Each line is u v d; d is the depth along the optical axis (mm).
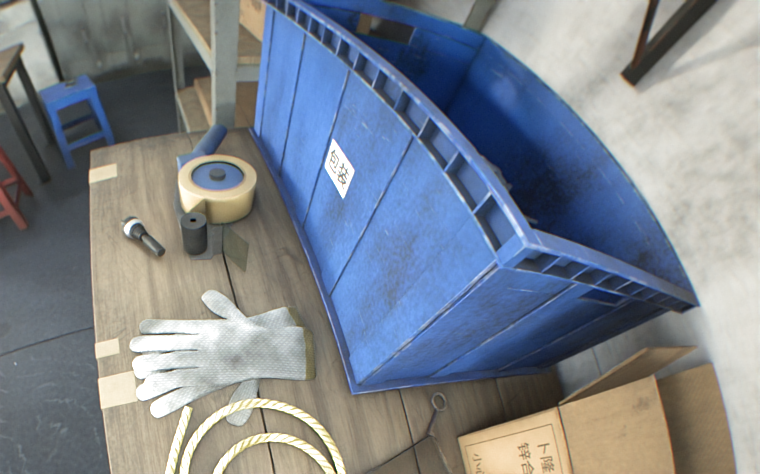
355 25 201
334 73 175
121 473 374
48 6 759
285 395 382
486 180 108
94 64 1331
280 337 377
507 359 331
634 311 170
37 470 1228
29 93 1010
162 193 413
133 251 402
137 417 380
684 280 116
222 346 376
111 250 403
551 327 229
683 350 120
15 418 1248
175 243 403
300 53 197
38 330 1285
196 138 429
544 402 384
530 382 387
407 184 180
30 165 1406
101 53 1249
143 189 415
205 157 362
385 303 272
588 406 174
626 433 138
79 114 1462
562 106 144
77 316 1289
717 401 112
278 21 191
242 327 378
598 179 162
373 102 161
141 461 375
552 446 229
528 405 384
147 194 413
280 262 400
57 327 1285
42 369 1267
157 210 410
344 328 370
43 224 1347
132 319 391
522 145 238
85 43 1129
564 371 381
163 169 420
